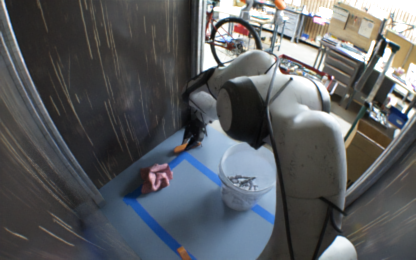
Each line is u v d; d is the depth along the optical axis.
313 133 0.218
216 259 0.571
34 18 0.282
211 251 0.592
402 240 0.220
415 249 0.172
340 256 0.249
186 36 0.710
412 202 0.252
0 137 0.115
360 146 1.111
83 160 0.602
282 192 0.230
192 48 0.759
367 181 0.527
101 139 0.633
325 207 0.209
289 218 0.236
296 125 0.236
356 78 2.901
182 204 0.718
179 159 0.870
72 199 0.294
